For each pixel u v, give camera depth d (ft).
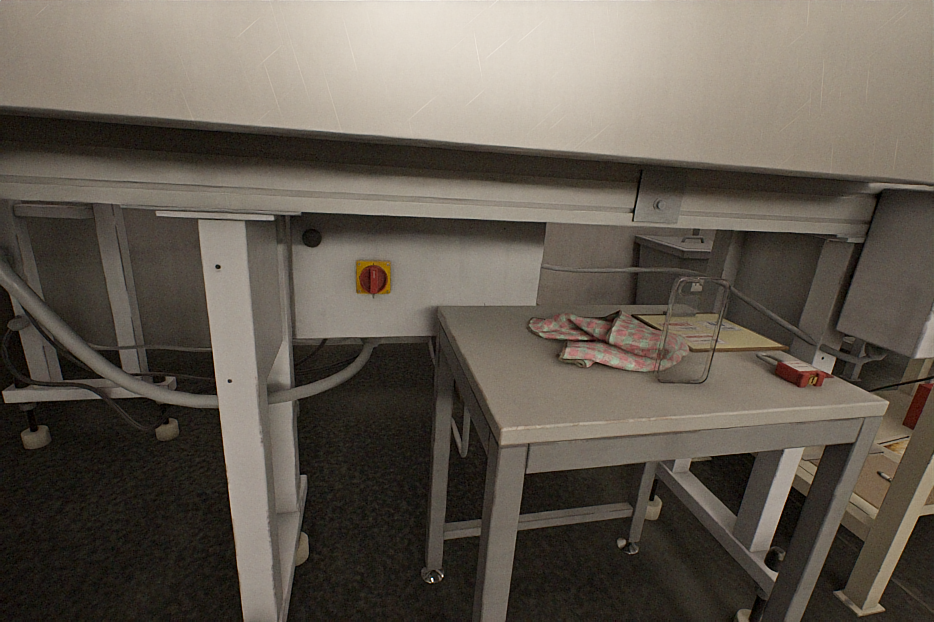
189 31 1.057
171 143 1.535
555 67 1.262
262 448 2.023
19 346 5.757
